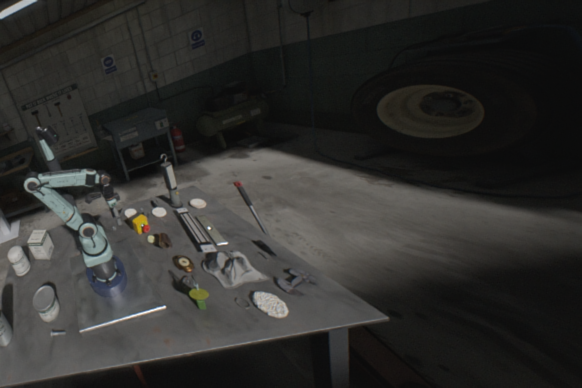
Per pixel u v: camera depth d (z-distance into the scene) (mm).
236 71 2947
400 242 1184
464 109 1337
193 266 741
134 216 1011
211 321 593
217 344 546
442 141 1377
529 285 889
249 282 644
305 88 2390
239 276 649
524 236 1023
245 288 633
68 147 3409
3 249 2615
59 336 713
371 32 1770
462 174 1381
